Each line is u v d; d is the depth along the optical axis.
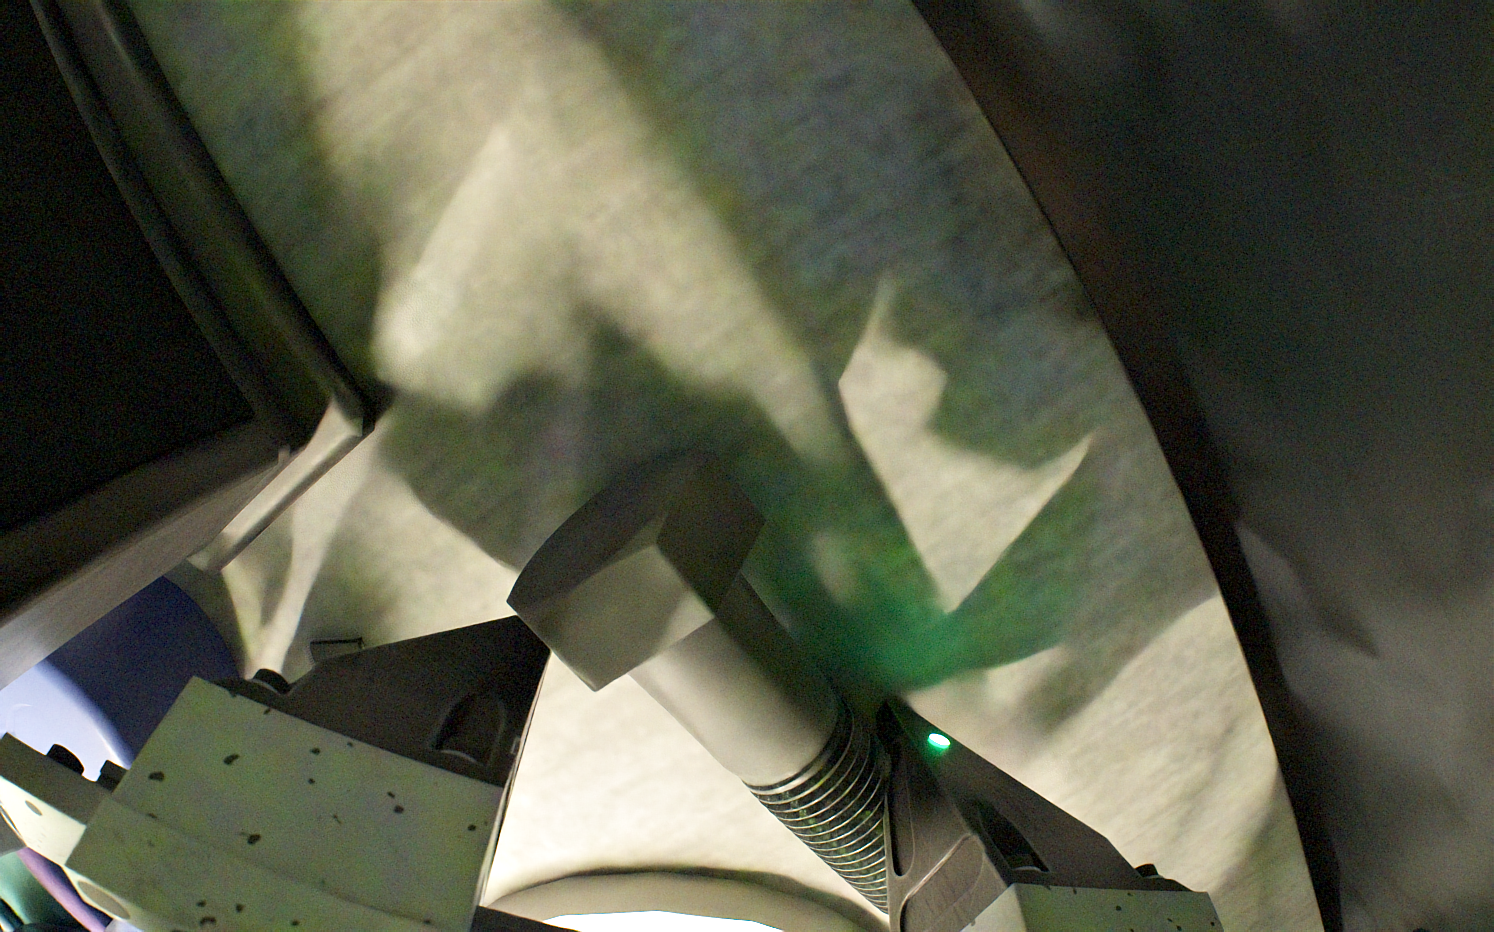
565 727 0.162
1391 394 0.088
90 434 0.078
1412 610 0.107
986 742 0.170
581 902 0.166
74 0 0.098
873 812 0.140
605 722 0.162
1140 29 0.094
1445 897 0.131
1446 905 0.131
